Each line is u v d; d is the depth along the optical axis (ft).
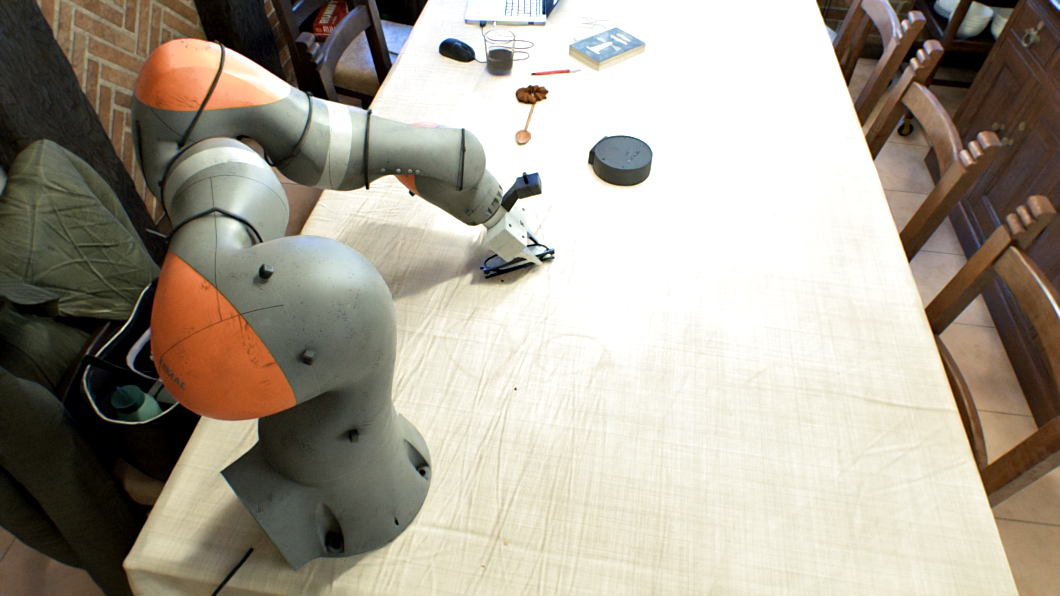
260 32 8.642
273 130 3.010
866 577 2.900
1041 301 3.630
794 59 5.961
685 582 2.878
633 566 2.921
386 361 2.406
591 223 4.427
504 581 2.868
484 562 2.922
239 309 1.995
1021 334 6.757
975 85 8.145
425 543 2.975
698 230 4.400
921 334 3.819
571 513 3.081
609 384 3.567
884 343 3.784
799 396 3.534
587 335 3.789
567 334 3.792
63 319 4.217
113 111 6.772
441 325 3.821
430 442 3.316
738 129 5.197
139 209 6.794
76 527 3.971
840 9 10.595
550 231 4.368
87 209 4.042
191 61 2.732
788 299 4.000
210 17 8.019
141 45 7.049
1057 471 6.012
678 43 6.116
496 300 3.956
